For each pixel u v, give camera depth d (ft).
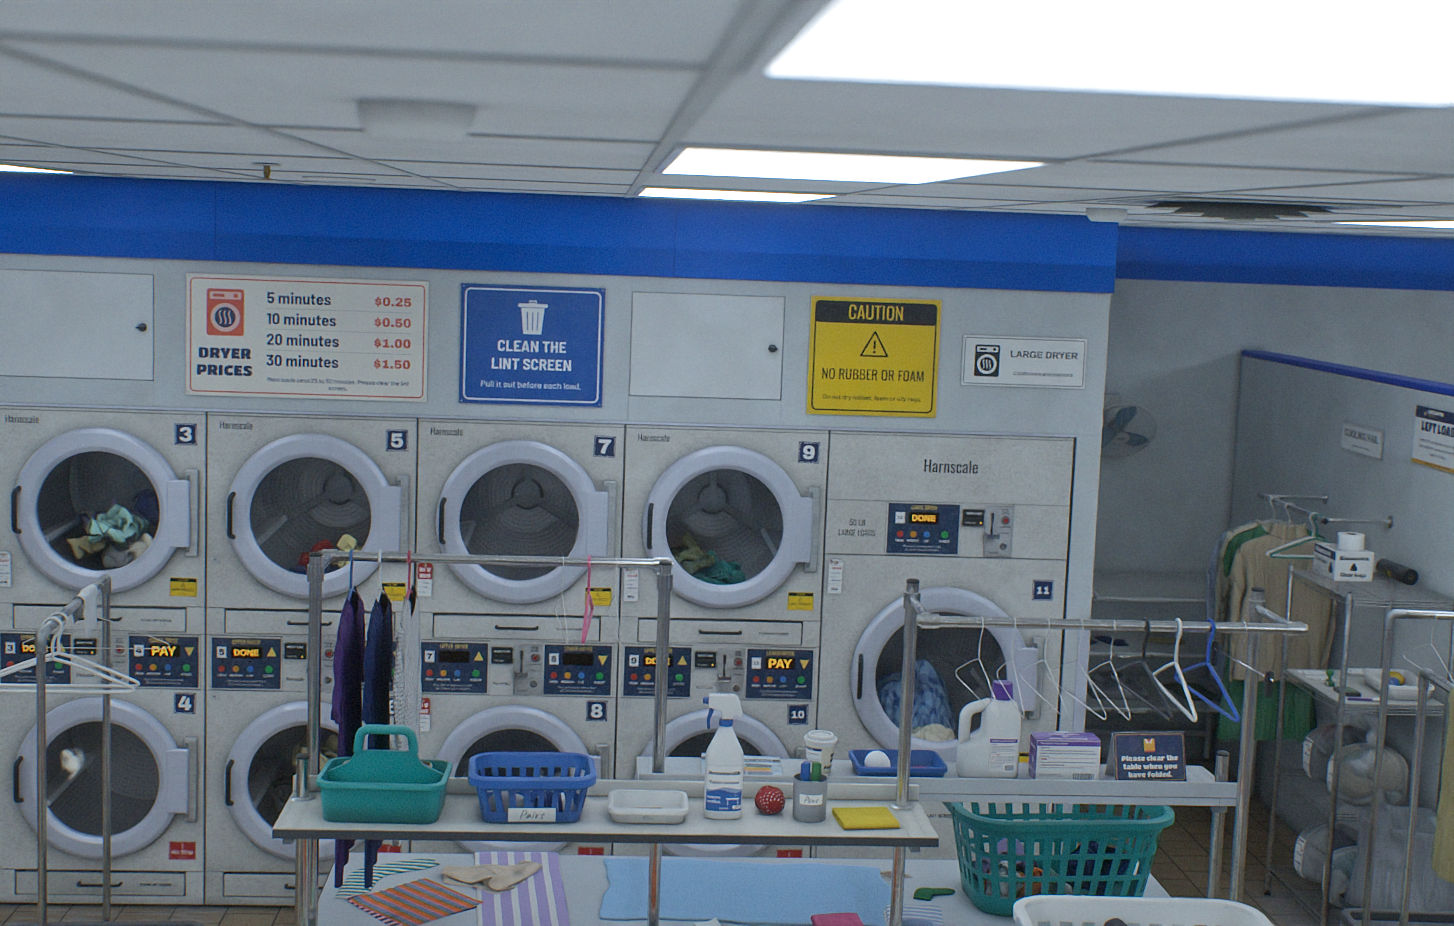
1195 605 31.748
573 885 16.565
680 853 23.668
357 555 15.347
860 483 23.396
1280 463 29.342
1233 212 14.503
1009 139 7.435
